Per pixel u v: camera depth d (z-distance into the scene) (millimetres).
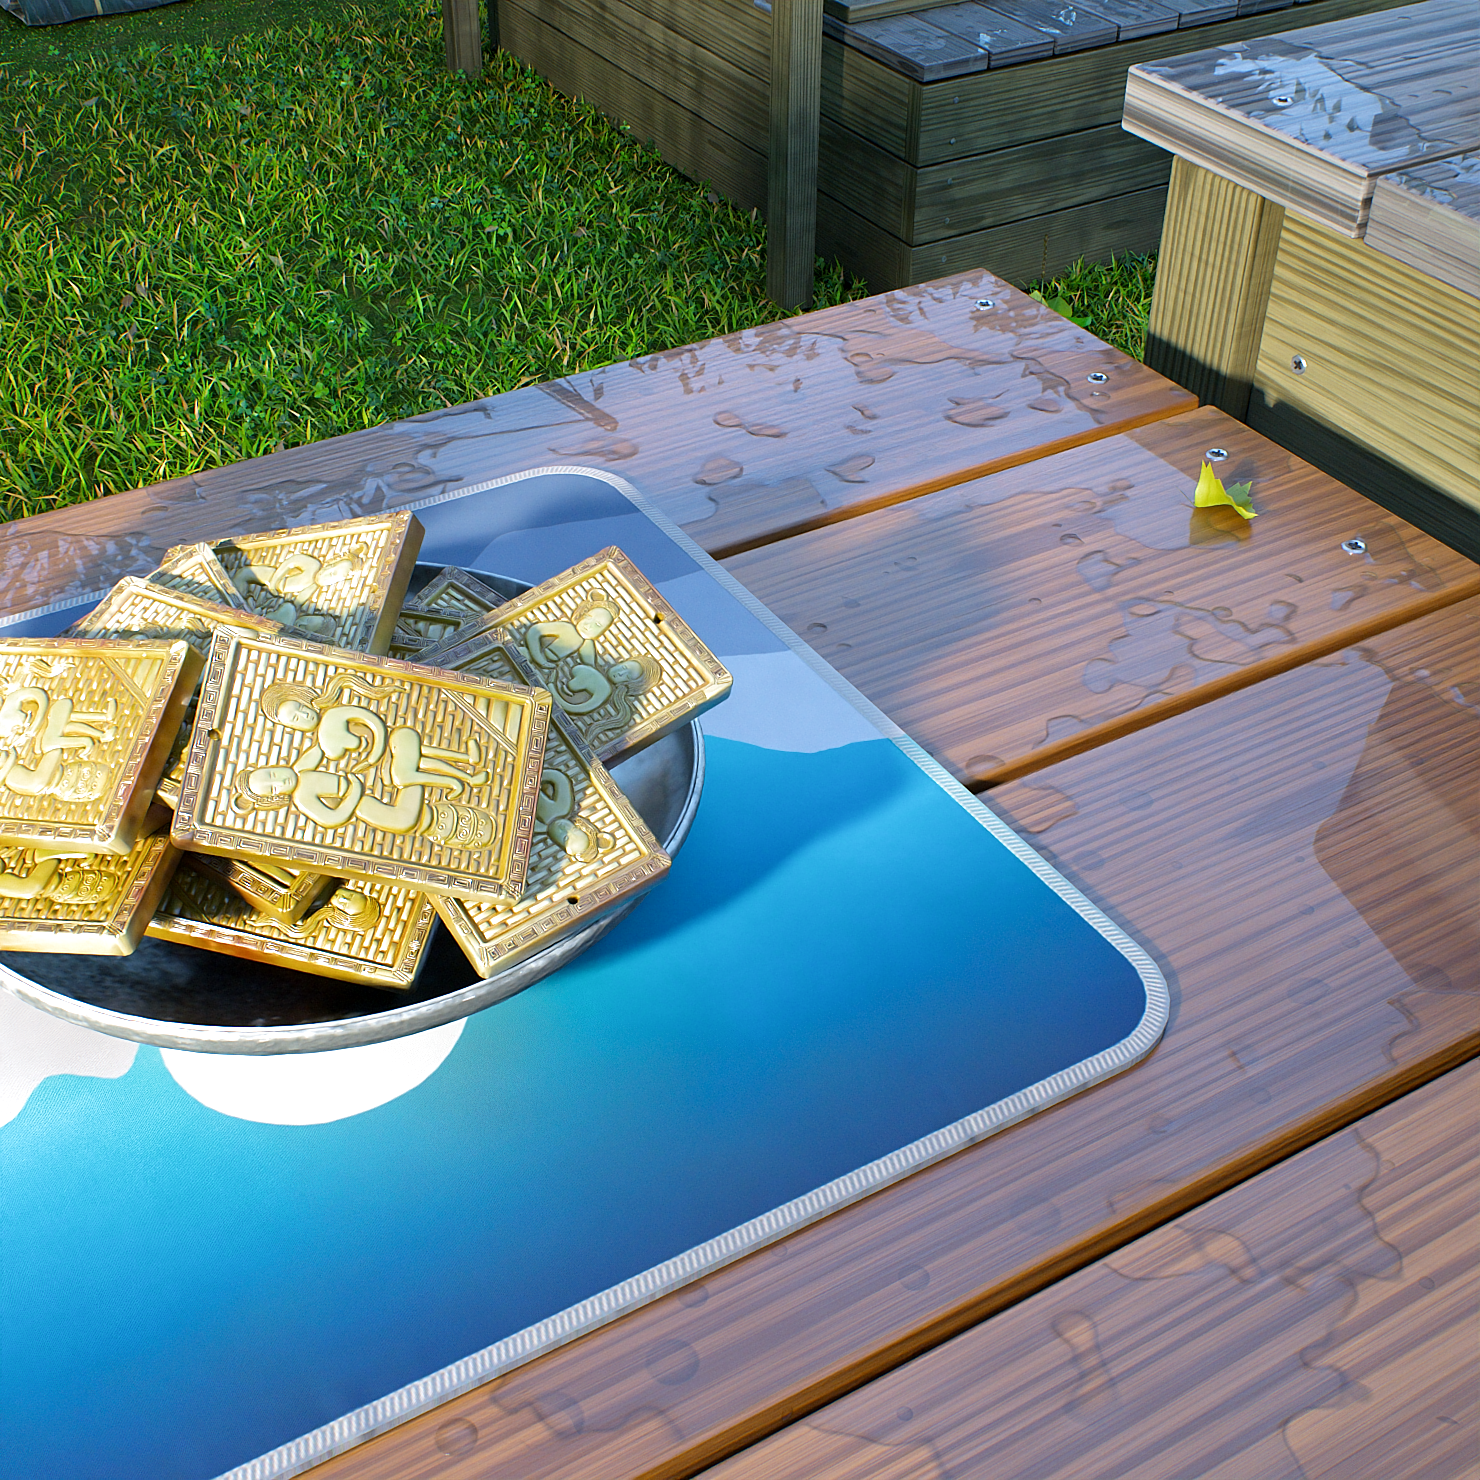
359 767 383
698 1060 412
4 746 400
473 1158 391
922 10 2434
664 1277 368
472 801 387
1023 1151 396
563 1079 408
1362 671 530
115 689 395
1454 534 663
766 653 530
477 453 622
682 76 2767
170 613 420
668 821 441
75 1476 335
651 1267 370
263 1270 369
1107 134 2477
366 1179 386
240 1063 411
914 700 518
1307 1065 415
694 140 2795
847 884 456
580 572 439
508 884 383
